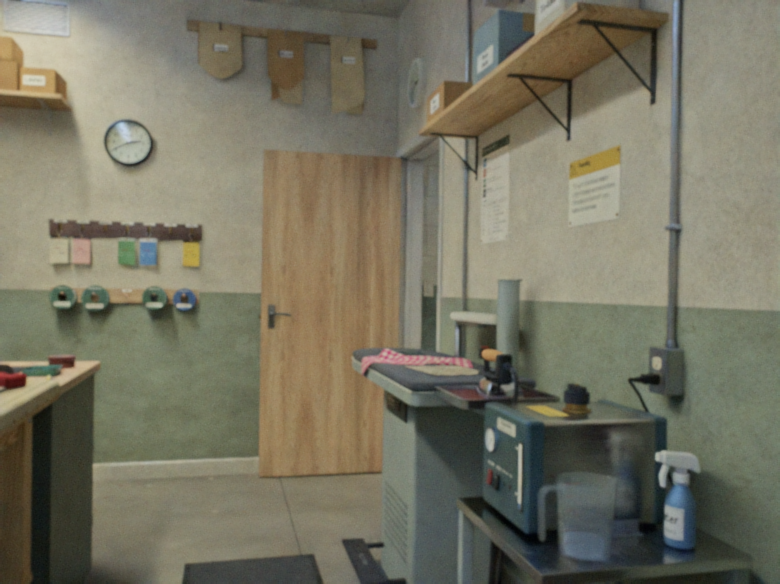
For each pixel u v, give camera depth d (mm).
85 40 4127
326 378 4340
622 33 1845
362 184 4379
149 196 4220
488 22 2319
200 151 4289
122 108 4179
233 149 4336
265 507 3699
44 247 4084
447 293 3487
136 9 4193
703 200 1621
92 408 2838
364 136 4533
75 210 4122
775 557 1394
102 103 4152
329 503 3786
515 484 1497
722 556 1367
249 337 4370
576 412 1575
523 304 2593
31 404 1853
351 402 4376
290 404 4292
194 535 3264
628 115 1930
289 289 4285
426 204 4637
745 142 1492
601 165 2062
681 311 1693
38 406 1933
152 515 3540
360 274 4382
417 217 4509
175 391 4267
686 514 1393
